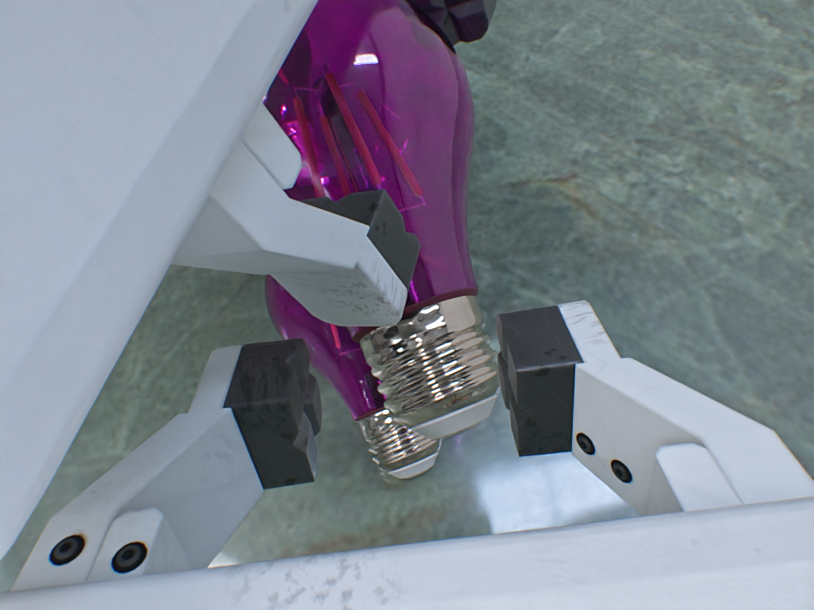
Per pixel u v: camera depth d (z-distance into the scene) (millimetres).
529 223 262
